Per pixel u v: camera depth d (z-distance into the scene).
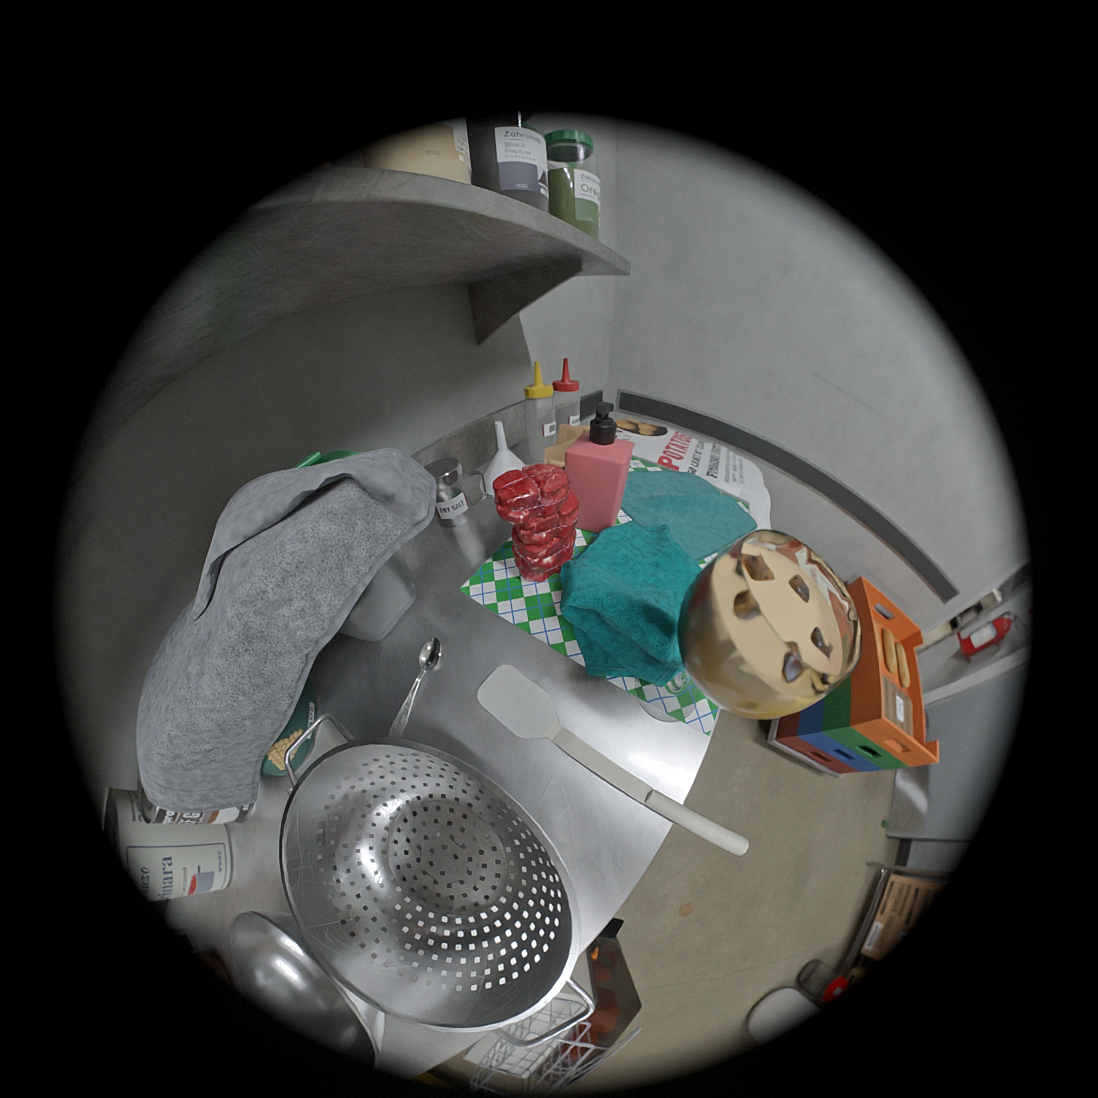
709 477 0.545
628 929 0.497
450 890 0.134
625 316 0.538
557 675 0.259
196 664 0.085
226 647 0.092
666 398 0.721
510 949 0.089
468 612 0.306
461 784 0.182
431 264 0.120
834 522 0.588
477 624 0.296
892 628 0.525
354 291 0.119
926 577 0.325
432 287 0.196
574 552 0.349
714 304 0.357
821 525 0.639
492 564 0.345
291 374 0.148
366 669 0.268
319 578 0.138
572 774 0.205
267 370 0.120
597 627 0.256
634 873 0.147
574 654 0.270
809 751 0.643
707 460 0.588
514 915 0.117
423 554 0.367
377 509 0.165
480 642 0.284
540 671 0.262
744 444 0.663
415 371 0.284
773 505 0.748
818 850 0.472
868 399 0.241
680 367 0.598
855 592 0.592
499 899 0.131
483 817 0.174
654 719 0.227
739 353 0.441
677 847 0.684
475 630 0.292
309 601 0.134
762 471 0.690
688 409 0.702
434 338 0.266
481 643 0.283
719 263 0.236
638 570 0.289
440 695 0.251
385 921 0.096
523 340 0.398
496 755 0.218
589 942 0.108
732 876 0.550
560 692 0.249
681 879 0.598
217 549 0.095
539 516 0.254
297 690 0.152
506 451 0.396
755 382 0.481
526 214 0.063
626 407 0.836
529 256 0.140
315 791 0.127
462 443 0.432
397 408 0.302
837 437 0.402
